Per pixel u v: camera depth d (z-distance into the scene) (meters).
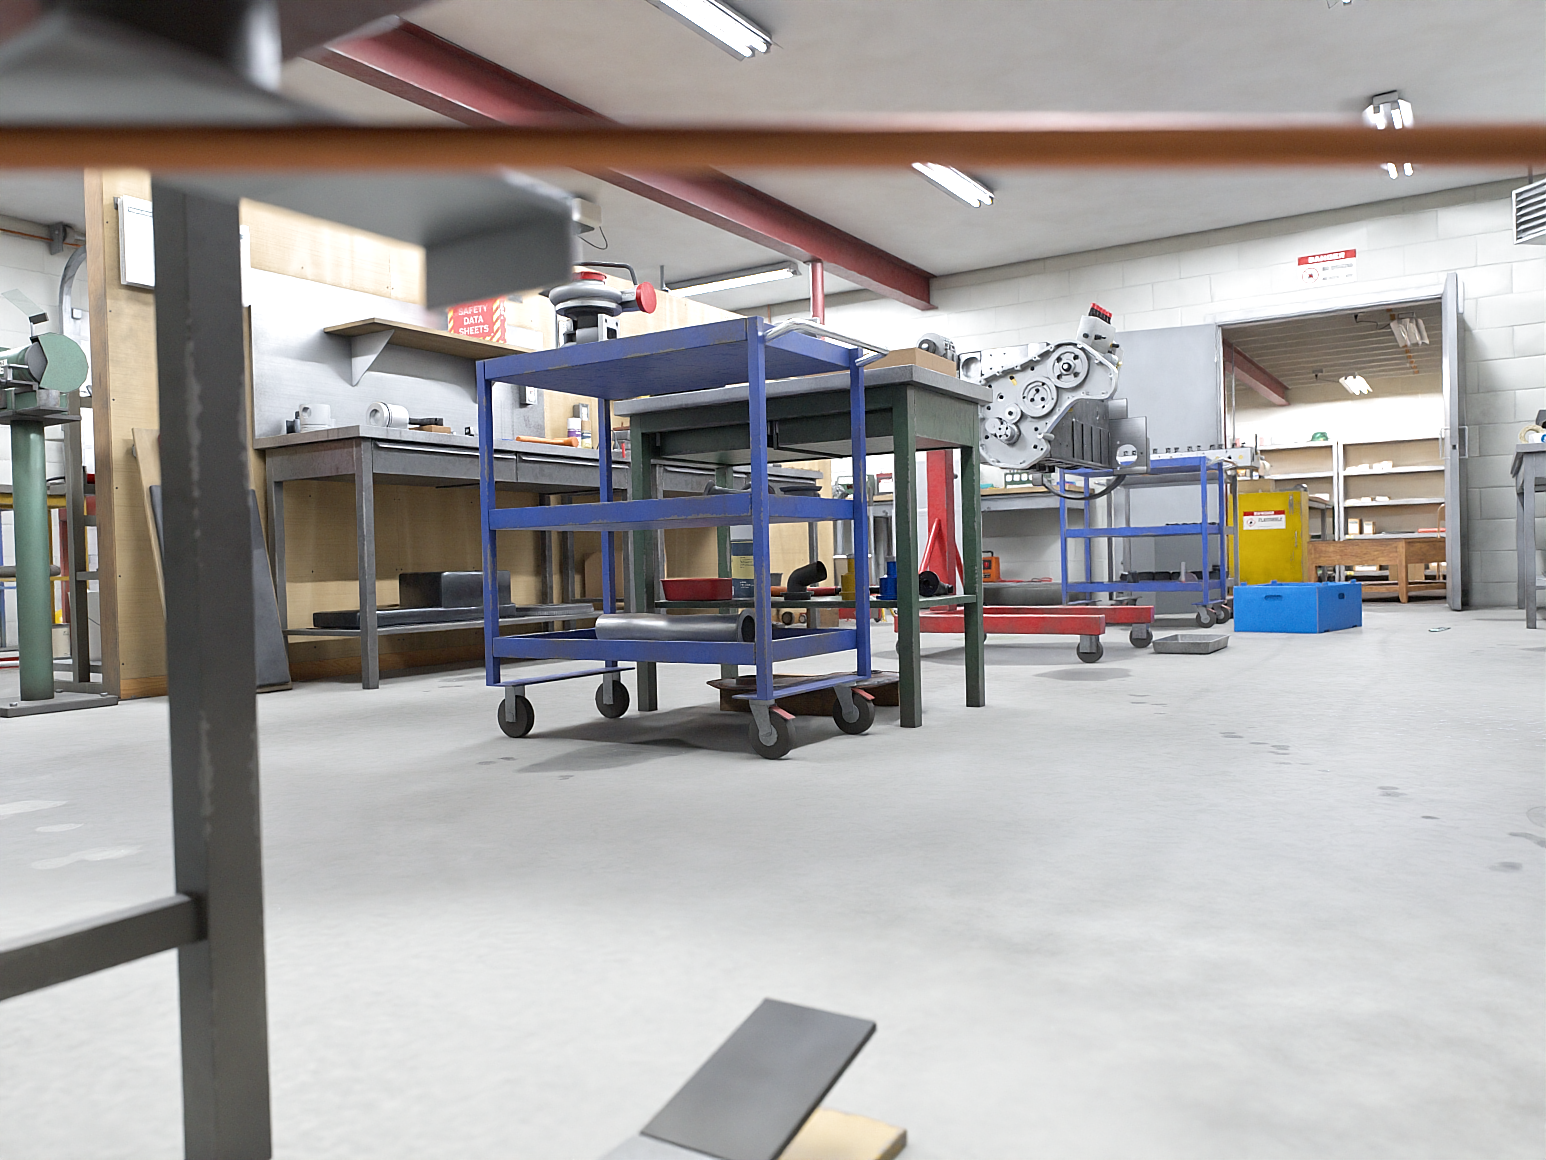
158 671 3.841
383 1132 0.810
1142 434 4.796
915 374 2.634
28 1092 0.887
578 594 5.611
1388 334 10.572
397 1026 0.998
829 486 7.756
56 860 1.623
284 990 1.091
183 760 0.751
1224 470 6.567
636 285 2.683
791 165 0.271
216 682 0.747
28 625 3.515
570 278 0.361
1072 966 1.102
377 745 2.625
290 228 4.286
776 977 1.093
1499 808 1.714
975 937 1.193
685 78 5.370
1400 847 1.506
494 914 1.316
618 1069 0.901
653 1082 0.877
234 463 0.760
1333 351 11.552
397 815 1.865
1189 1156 0.750
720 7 4.576
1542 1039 0.913
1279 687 3.285
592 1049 0.940
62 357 3.454
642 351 2.401
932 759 2.256
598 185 6.844
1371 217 7.588
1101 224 7.924
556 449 4.625
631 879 1.448
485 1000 1.053
